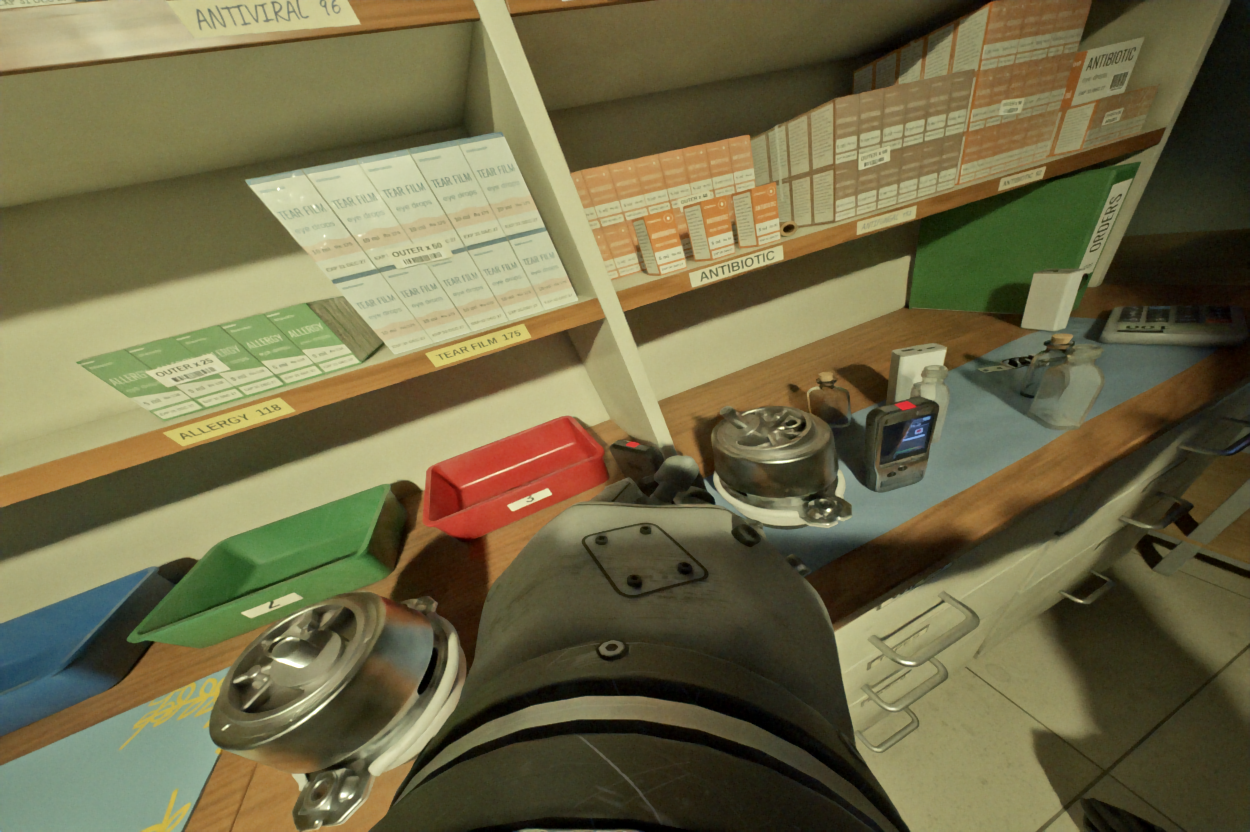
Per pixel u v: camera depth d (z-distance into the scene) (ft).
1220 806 1.861
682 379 2.127
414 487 1.825
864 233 1.302
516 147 0.936
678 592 0.207
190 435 0.851
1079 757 2.110
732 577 0.227
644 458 1.066
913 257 2.350
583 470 1.427
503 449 1.755
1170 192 2.744
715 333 2.058
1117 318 1.659
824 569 0.969
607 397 1.778
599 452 1.430
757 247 1.220
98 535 1.426
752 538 0.265
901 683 1.778
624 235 1.310
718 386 2.110
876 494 1.147
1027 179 1.476
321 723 0.615
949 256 2.127
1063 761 2.110
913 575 0.906
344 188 0.790
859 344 2.169
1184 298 1.768
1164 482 1.826
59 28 0.551
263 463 1.520
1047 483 1.042
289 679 0.633
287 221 0.783
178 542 1.544
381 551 1.327
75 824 0.837
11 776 0.979
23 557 1.371
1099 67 1.561
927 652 1.081
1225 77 2.350
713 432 1.073
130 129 0.795
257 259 1.220
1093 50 1.514
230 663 1.153
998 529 0.986
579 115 1.357
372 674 0.675
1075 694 2.342
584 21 0.836
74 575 1.460
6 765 1.011
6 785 0.960
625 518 0.297
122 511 1.417
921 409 0.958
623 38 0.954
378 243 0.856
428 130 1.207
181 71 0.667
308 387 0.894
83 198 1.029
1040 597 2.137
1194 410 1.172
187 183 1.086
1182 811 1.874
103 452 0.809
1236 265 2.086
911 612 1.201
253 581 1.488
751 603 0.208
